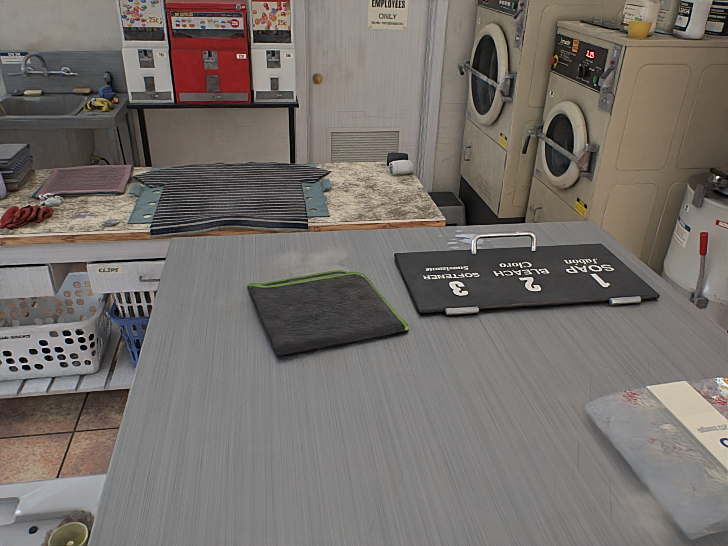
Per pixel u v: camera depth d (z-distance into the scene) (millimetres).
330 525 463
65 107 3527
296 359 644
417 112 4091
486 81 3429
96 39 3493
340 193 2347
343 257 855
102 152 3802
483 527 465
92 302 2616
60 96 3498
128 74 3247
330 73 3876
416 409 581
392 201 2291
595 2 3049
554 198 3184
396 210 2215
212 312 719
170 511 469
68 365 2414
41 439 2360
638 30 2484
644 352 675
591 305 761
